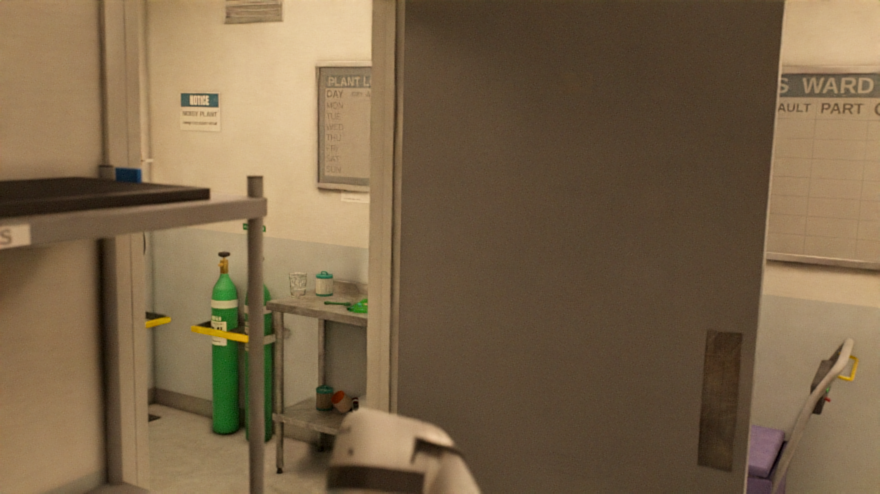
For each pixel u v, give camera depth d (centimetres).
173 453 431.9
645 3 194.7
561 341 214.0
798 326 323.1
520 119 212.1
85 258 144.9
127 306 152.2
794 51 312.8
